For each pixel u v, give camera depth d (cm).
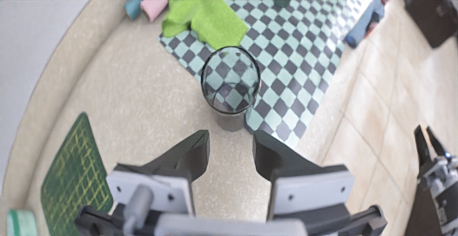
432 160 11.7
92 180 25.0
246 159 26.5
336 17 33.9
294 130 27.4
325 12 34.1
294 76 29.7
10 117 15.0
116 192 6.2
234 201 25.0
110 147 26.9
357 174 110.7
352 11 35.2
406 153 112.7
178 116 28.2
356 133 118.7
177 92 29.3
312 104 28.6
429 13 125.9
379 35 147.1
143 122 28.0
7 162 15.2
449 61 152.8
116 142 27.1
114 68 31.0
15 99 15.5
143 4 29.4
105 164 26.1
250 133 26.9
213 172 26.0
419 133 16.1
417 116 122.1
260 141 11.6
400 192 104.0
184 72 30.3
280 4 33.4
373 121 121.1
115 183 6.0
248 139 27.3
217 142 27.2
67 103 29.4
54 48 22.0
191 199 7.0
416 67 139.3
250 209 24.7
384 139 116.8
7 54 10.8
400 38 149.7
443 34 116.3
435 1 105.6
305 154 26.6
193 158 10.9
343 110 123.5
